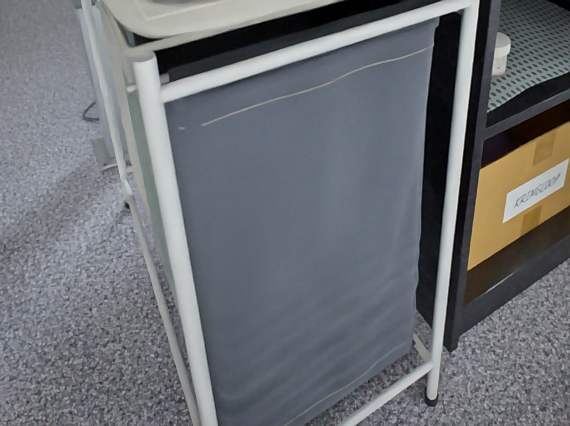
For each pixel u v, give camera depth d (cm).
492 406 78.3
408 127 56.8
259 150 47.4
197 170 44.7
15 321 90.2
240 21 38.7
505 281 87.2
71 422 76.6
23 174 121.8
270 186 49.4
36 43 177.0
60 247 103.7
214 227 47.8
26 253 102.5
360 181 56.5
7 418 77.0
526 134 113.9
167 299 93.8
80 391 80.3
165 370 83.0
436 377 75.8
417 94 55.8
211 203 46.6
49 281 97.1
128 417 77.1
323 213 54.4
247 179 47.8
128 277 97.8
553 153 90.2
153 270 89.7
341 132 52.1
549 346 86.2
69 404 78.7
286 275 54.9
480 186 81.2
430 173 78.9
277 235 52.0
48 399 79.3
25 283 96.7
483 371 82.8
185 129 42.8
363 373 69.1
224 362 55.0
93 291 95.2
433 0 53.1
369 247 60.6
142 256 101.8
